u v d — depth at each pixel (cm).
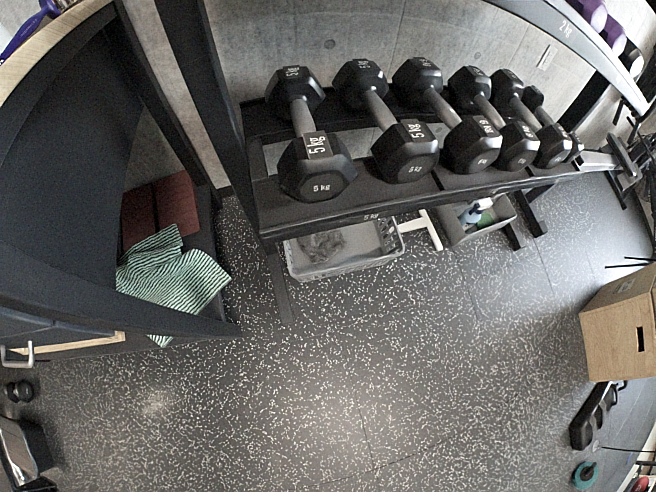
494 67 52.0
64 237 18.8
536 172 41.2
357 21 39.5
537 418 58.9
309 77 34.7
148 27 28.2
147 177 67.7
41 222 15.2
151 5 24.0
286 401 67.4
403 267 81.5
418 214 88.5
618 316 47.3
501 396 64.5
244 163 37.6
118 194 31.1
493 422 61.3
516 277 79.6
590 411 48.2
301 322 75.7
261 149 41.5
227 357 71.7
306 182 30.4
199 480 55.9
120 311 22.5
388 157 31.9
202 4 15.5
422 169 34.0
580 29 6.3
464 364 69.7
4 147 7.7
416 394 67.3
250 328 75.0
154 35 30.5
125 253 64.4
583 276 78.7
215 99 25.1
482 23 37.2
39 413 54.7
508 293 77.6
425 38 44.3
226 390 68.1
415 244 84.4
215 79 22.6
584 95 31.0
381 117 35.9
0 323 10.0
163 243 65.5
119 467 53.5
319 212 36.6
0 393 51.0
